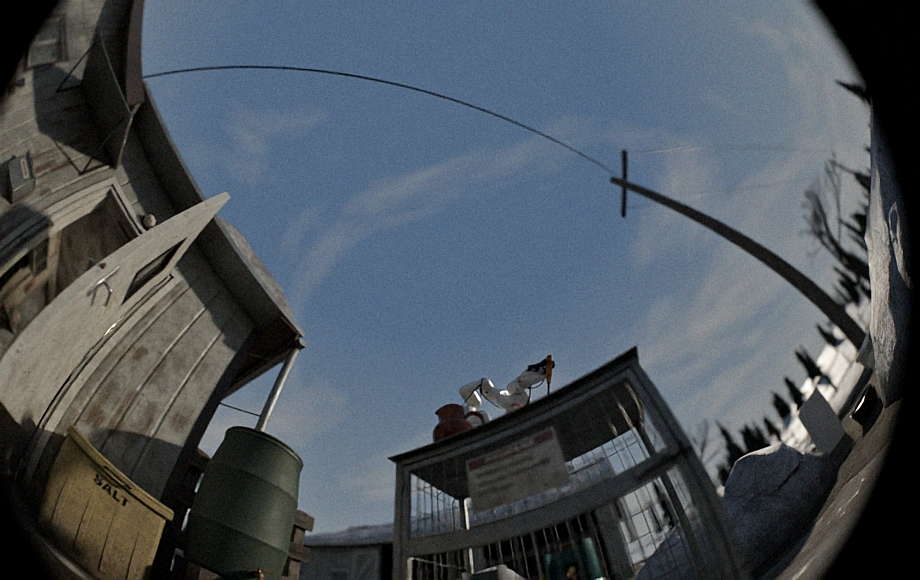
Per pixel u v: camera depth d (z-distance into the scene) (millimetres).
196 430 1415
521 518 634
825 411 711
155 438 1104
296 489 1324
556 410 841
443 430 1098
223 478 1031
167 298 1631
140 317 1338
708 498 370
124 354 1137
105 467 513
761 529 413
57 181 700
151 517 606
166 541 756
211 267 2184
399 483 934
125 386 1058
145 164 1661
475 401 1641
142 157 1629
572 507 584
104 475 502
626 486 540
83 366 801
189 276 1909
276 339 2456
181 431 1308
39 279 1267
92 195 1068
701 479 417
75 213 940
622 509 476
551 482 671
